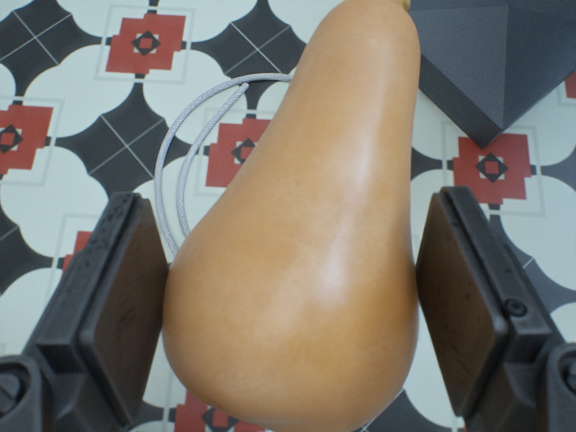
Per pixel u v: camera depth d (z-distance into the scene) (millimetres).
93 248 80
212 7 280
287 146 104
